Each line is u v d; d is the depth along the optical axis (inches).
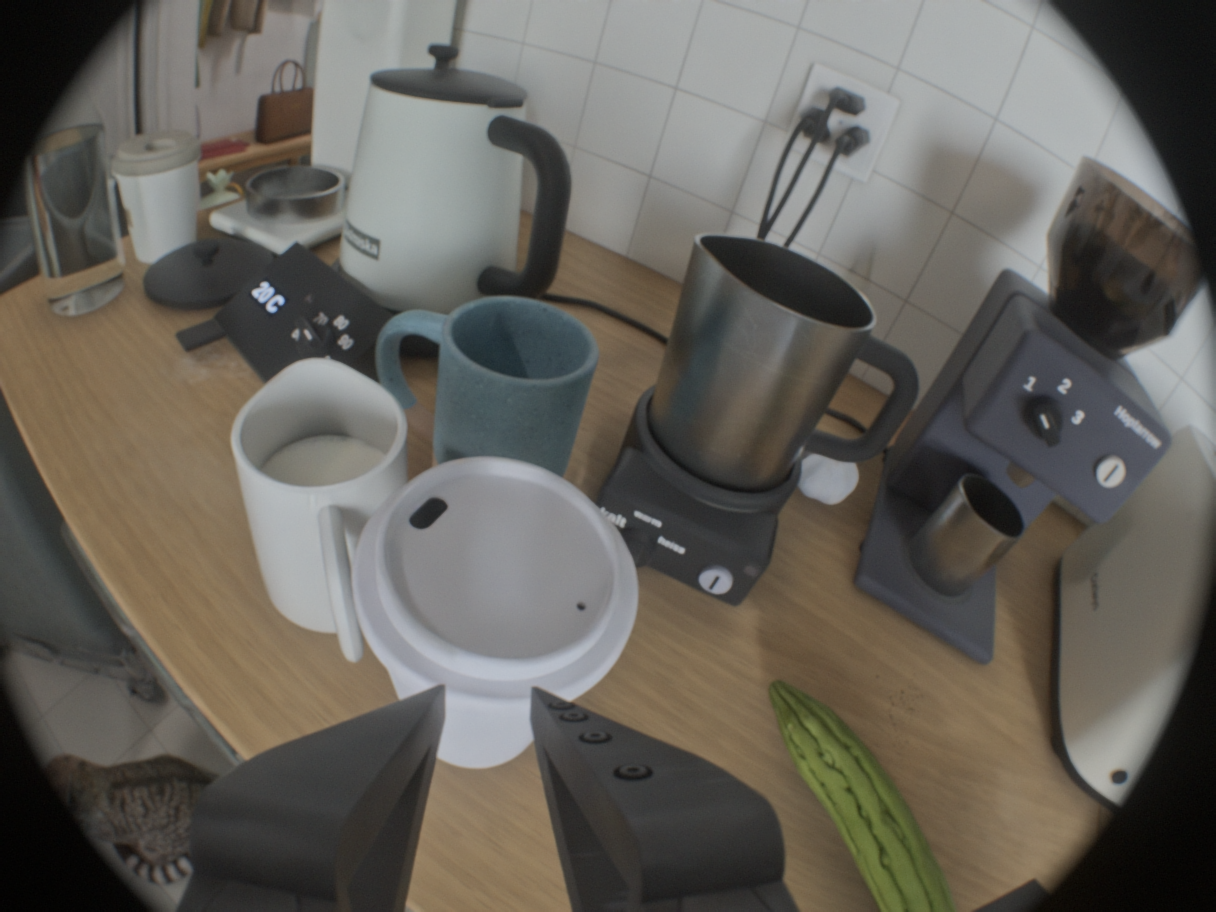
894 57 16.08
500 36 22.97
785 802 9.66
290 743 3.00
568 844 3.66
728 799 2.66
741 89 19.54
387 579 6.02
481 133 13.72
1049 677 13.22
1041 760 11.06
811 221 20.89
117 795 23.37
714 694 11.18
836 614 13.45
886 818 8.25
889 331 21.36
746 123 20.17
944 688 12.36
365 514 8.48
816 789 9.31
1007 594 15.45
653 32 19.88
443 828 8.14
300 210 19.41
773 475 12.44
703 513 12.12
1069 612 13.90
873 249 20.14
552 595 6.69
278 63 79.67
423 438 14.50
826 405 11.52
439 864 7.68
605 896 3.29
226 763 34.39
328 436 10.43
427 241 14.95
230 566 10.46
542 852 8.22
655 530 12.15
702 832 2.42
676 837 2.39
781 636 12.61
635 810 2.59
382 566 6.11
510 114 14.06
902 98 16.73
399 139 13.34
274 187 21.32
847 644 12.83
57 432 11.19
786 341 10.02
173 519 10.76
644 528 12.23
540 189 13.57
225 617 9.66
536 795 8.94
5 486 19.23
